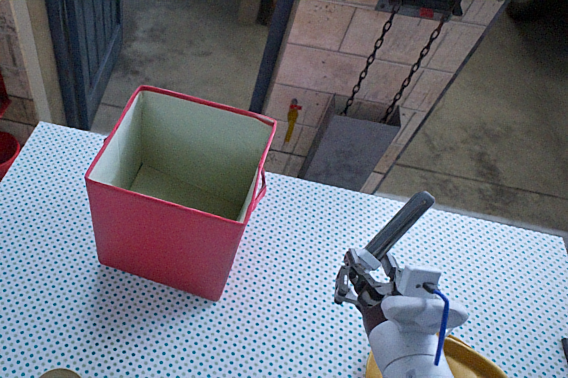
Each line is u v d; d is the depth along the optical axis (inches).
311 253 38.92
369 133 53.10
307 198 42.58
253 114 32.60
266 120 32.31
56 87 76.54
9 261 37.28
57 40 70.32
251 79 101.65
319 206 42.06
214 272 32.00
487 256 39.46
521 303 36.83
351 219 41.30
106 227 32.03
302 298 36.32
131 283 36.52
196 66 103.71
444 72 49.31
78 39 72.79
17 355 32.68
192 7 118.93
